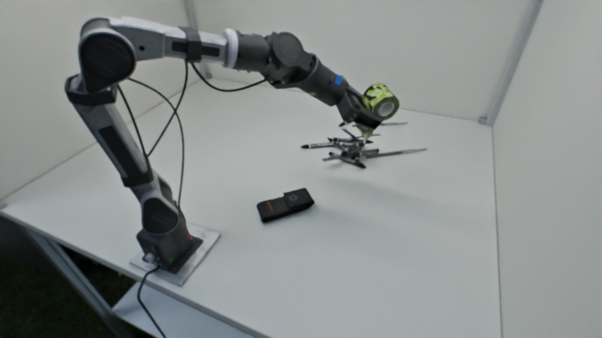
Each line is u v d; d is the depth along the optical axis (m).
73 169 0.899
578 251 0.358
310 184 0.814
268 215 0.698
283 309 0.557
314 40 1.095
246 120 1.083
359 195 0.776
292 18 1.081
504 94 0.931
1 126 0.773
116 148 0.464
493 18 0.852
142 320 1.173
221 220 0.727
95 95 0.395
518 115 0.738
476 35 0.890
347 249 0.652
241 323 0.541
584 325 0.315
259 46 0.480
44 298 1.497
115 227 0.721
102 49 0.372
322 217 0.723
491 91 0.959
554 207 0.443
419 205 0.742
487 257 0.625
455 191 0.775
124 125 0.476
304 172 0.852
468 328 0.521
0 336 1.371
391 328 0.525
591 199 0.359
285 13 1.081
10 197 0.814
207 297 0.580
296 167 0.871
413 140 0.953
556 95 0.539
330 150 0.928
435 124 1.020
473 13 0.863
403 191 0.781
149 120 1.107
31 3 0.770
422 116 1.063
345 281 0.595
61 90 0.877
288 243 0.669
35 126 0.840
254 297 0.576
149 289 1.271
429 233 0.677
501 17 0.843
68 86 0.419
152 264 0.602
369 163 0.873
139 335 1.348
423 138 0.960
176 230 0.597
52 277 1.603
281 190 0.800
